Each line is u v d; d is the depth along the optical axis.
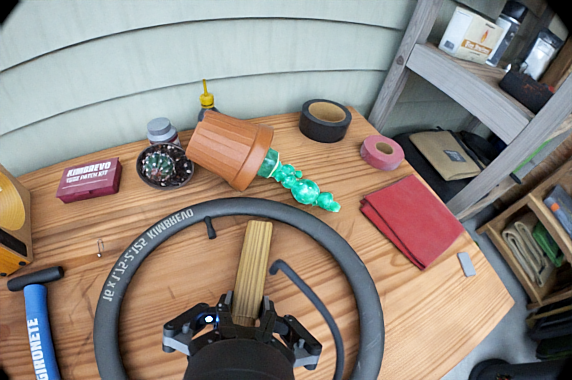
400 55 0.458
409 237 0.343
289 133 0.484
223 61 0.379
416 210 0.378
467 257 0.337
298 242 0.333
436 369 0.233
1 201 0.264
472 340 0.256
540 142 0.258
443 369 0.233
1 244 0.198
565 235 0.760
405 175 0.445
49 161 0.366
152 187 0.349
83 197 0.326
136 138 0.429
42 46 0.216
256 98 0.478
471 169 0.602
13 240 0.228
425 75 0.422
